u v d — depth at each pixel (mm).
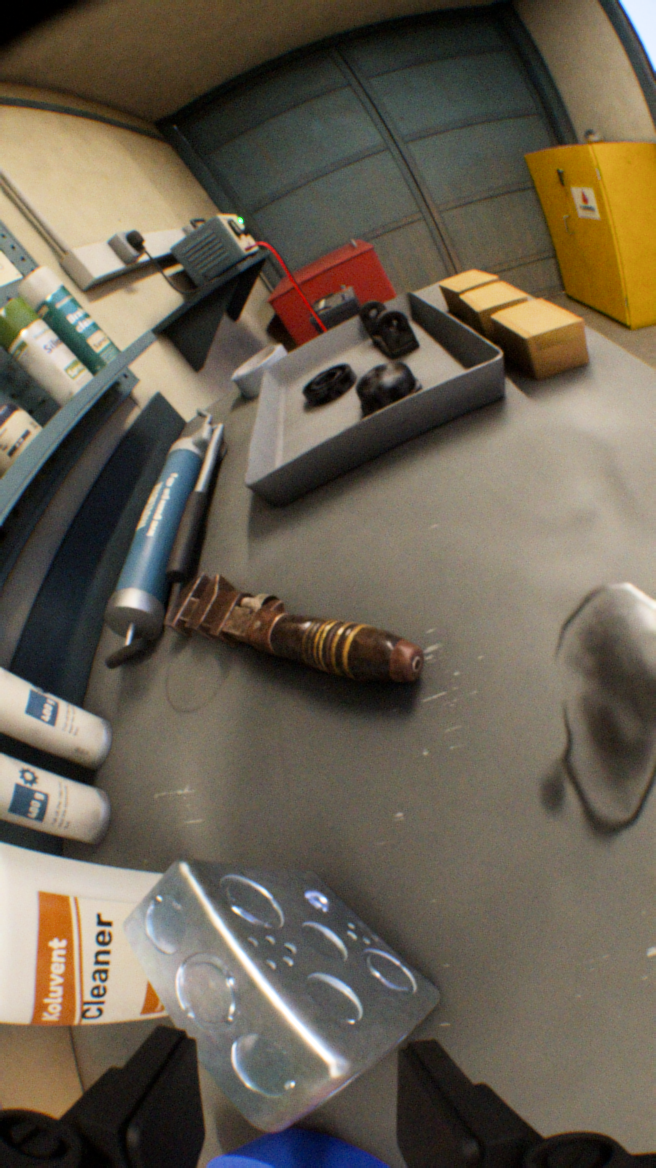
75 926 110
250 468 370
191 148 1138
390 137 1306
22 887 99
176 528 418
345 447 335
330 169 1461
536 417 297
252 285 1146
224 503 448
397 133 1284
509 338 323
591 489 240
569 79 724
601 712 175
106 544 490
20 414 283
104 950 117
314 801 215
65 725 284
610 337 1755
